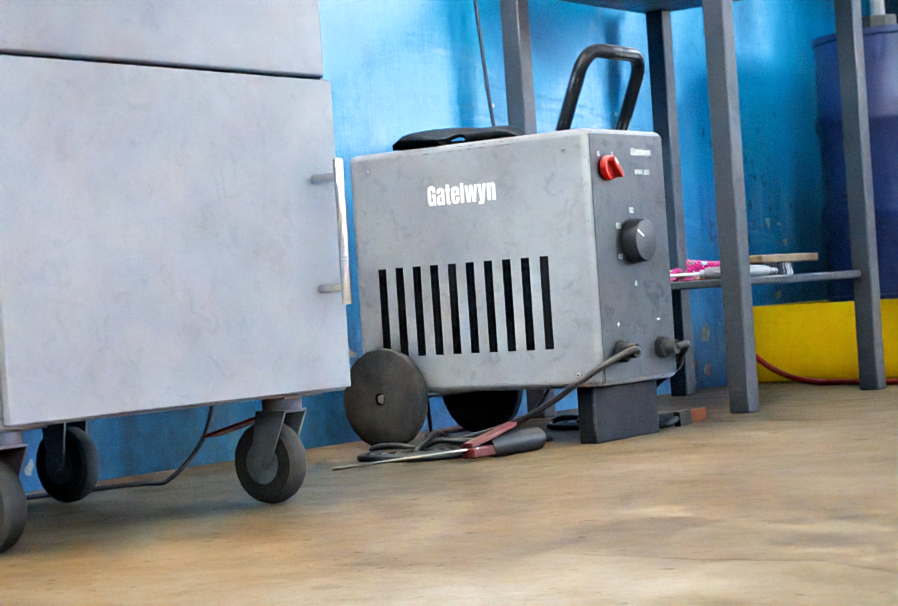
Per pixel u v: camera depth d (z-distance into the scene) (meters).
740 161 3.487
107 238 2.068
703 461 2.579
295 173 2.315
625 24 4.223
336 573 1.723
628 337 3.032
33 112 1.995
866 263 3.904
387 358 3.159
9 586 1.784
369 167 3.206
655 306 3.102
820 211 4.936
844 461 2.447
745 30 4.664
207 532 2.124
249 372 2.233
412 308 3.167
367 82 3.500
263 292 2.259
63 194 2.022
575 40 4.060
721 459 2.591
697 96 4.461
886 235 4.394
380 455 2.935
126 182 2.094
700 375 4.405
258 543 1.990
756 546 1.715
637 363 3.049
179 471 2.786
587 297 2.976
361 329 3.233
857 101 3.901
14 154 1.972
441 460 2.885
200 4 2.216
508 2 3.724
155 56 2.154
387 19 3.556
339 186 2.313
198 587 1.693
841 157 4.467
